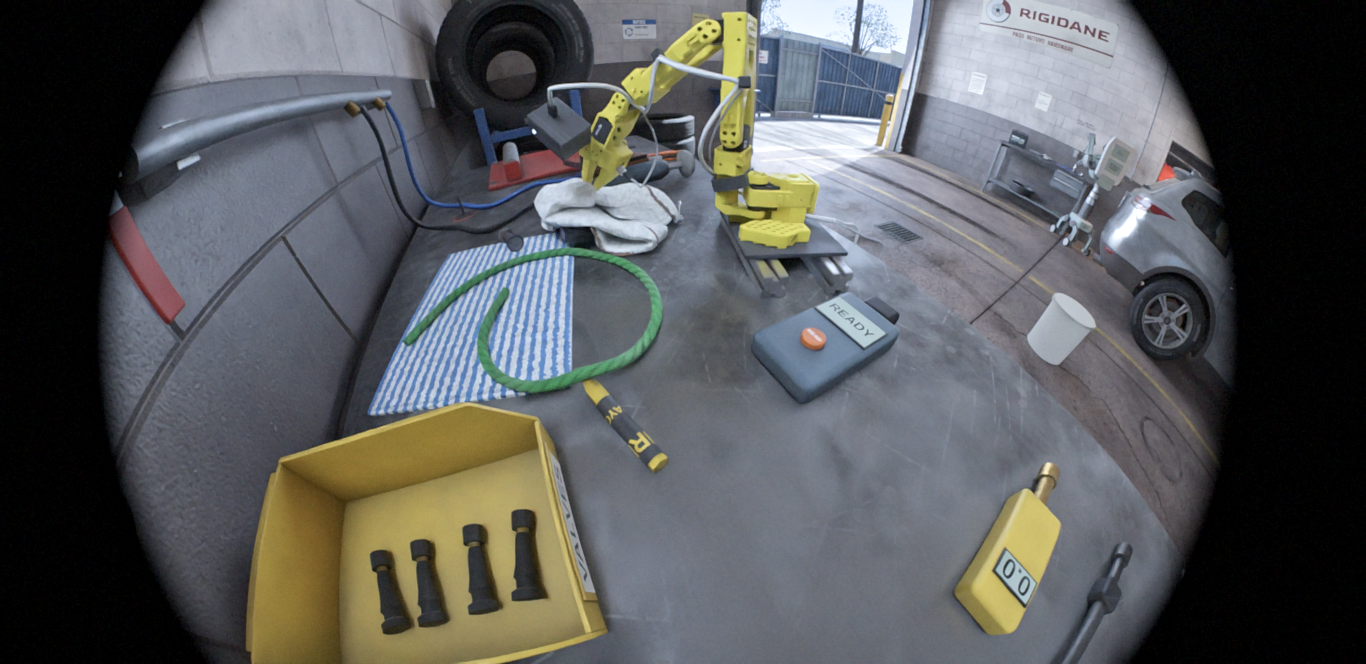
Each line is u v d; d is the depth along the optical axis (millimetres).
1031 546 121
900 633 125
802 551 173
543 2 959
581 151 413
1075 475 162
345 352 327
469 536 166
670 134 2735
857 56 6840
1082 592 95
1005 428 213
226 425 126
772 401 258
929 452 210
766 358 272
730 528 188
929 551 158
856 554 166
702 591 160
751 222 380
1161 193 830
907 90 4170
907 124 4701
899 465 207
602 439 239
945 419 229
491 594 152
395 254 547
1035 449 191
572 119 326
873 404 249
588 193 430
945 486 188
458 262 443
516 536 171
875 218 2549
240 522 108
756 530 185
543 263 421
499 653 127
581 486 211
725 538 183
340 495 174
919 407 241
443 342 315
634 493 208
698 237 465
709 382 275
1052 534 121
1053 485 152
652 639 140
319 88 291
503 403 263
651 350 305
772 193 354
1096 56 1394
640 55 2681
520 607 148
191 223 107
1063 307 1120
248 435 147
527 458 223
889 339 270
